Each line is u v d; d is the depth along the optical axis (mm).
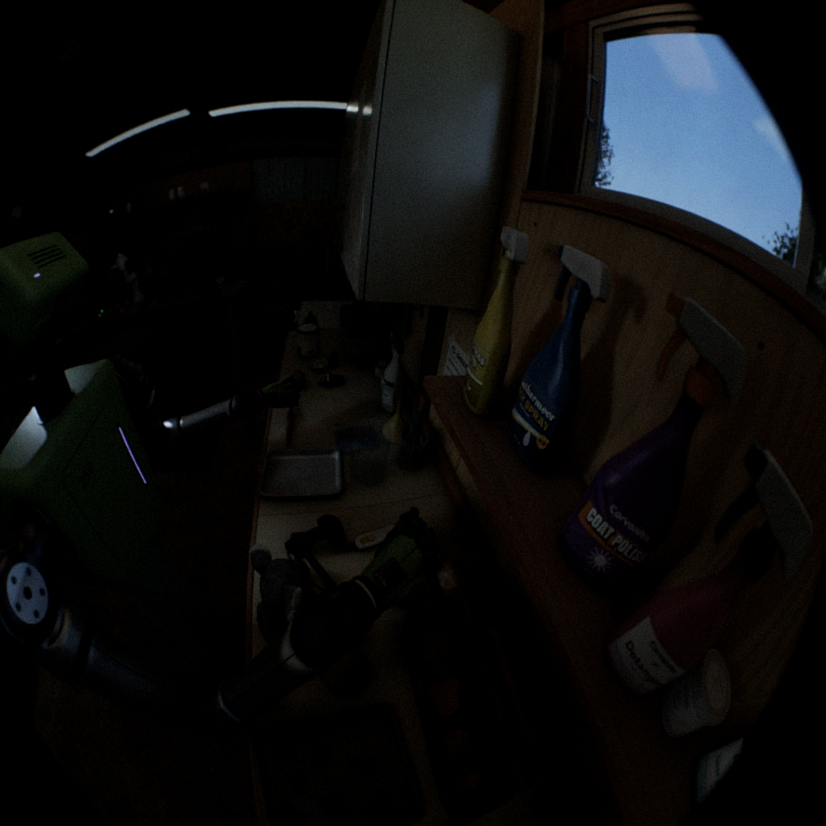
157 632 817
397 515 741
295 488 754
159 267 2029
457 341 749
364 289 539
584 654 165
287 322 2624
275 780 221
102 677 104
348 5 648
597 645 168
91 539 188
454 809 201
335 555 624
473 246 532
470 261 549
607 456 307
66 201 822
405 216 469
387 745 314
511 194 451
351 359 1385
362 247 481
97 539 200
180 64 827
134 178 1485
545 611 210
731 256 95
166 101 1202
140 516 320
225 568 1240
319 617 246
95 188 1194
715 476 140
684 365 183
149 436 539
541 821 146
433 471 887
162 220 1814
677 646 87
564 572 237
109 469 251
